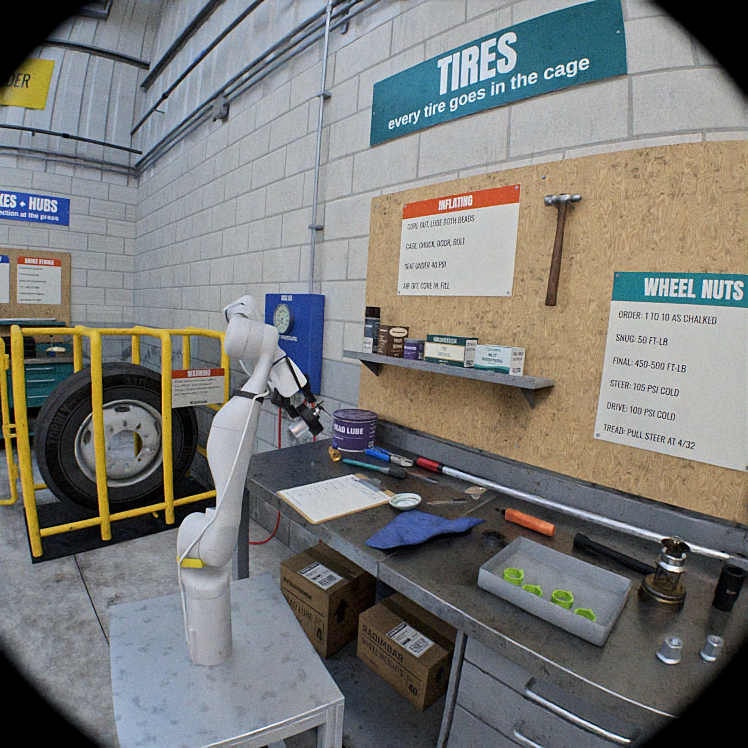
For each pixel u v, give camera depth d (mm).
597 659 626
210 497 2756
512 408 1378
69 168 4017
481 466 1464
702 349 978
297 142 2227
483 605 775
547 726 670
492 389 1429
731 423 933
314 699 733
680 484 1025
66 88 3803
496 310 1404
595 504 1185
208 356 3181
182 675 751
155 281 4080
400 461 1528
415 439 1678
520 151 1328
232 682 752
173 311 3717
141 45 4251
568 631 697
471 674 793
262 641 875
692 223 975
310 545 2305
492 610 760
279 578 2166
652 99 1024
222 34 2642
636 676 579
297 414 1171
